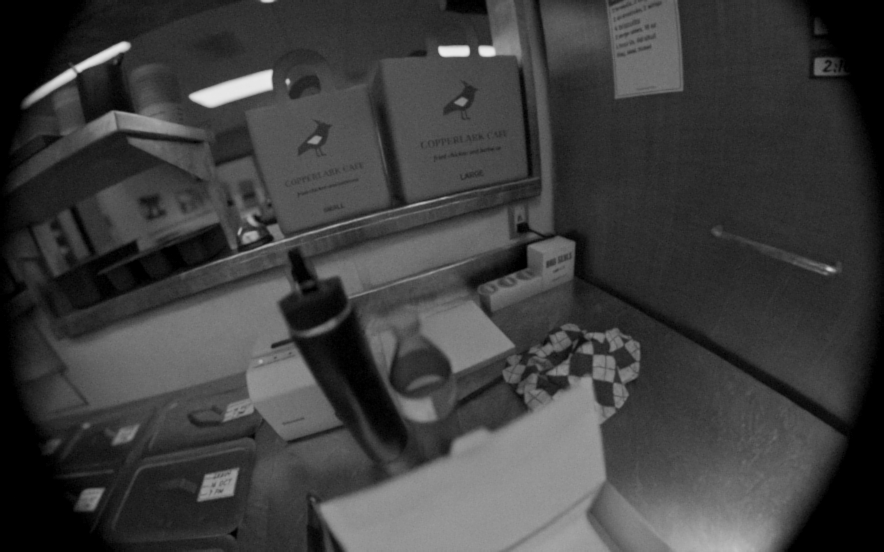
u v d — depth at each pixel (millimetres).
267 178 468
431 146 545
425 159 551
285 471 305
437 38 464
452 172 583
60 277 311
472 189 615
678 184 369
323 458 326
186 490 269
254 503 269
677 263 409
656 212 427
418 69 477
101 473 252
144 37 1006
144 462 296
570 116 550
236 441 365
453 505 152
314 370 235
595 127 498
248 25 1480
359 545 130
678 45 276
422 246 642
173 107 352
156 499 242
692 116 306
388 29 2279
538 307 589
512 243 707
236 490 284
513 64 535
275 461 320
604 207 547
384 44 2640
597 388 342
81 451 279
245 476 305
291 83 3081
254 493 284
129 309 392
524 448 149
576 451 184
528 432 160
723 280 328
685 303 407
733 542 125
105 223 882
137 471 277
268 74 2515
